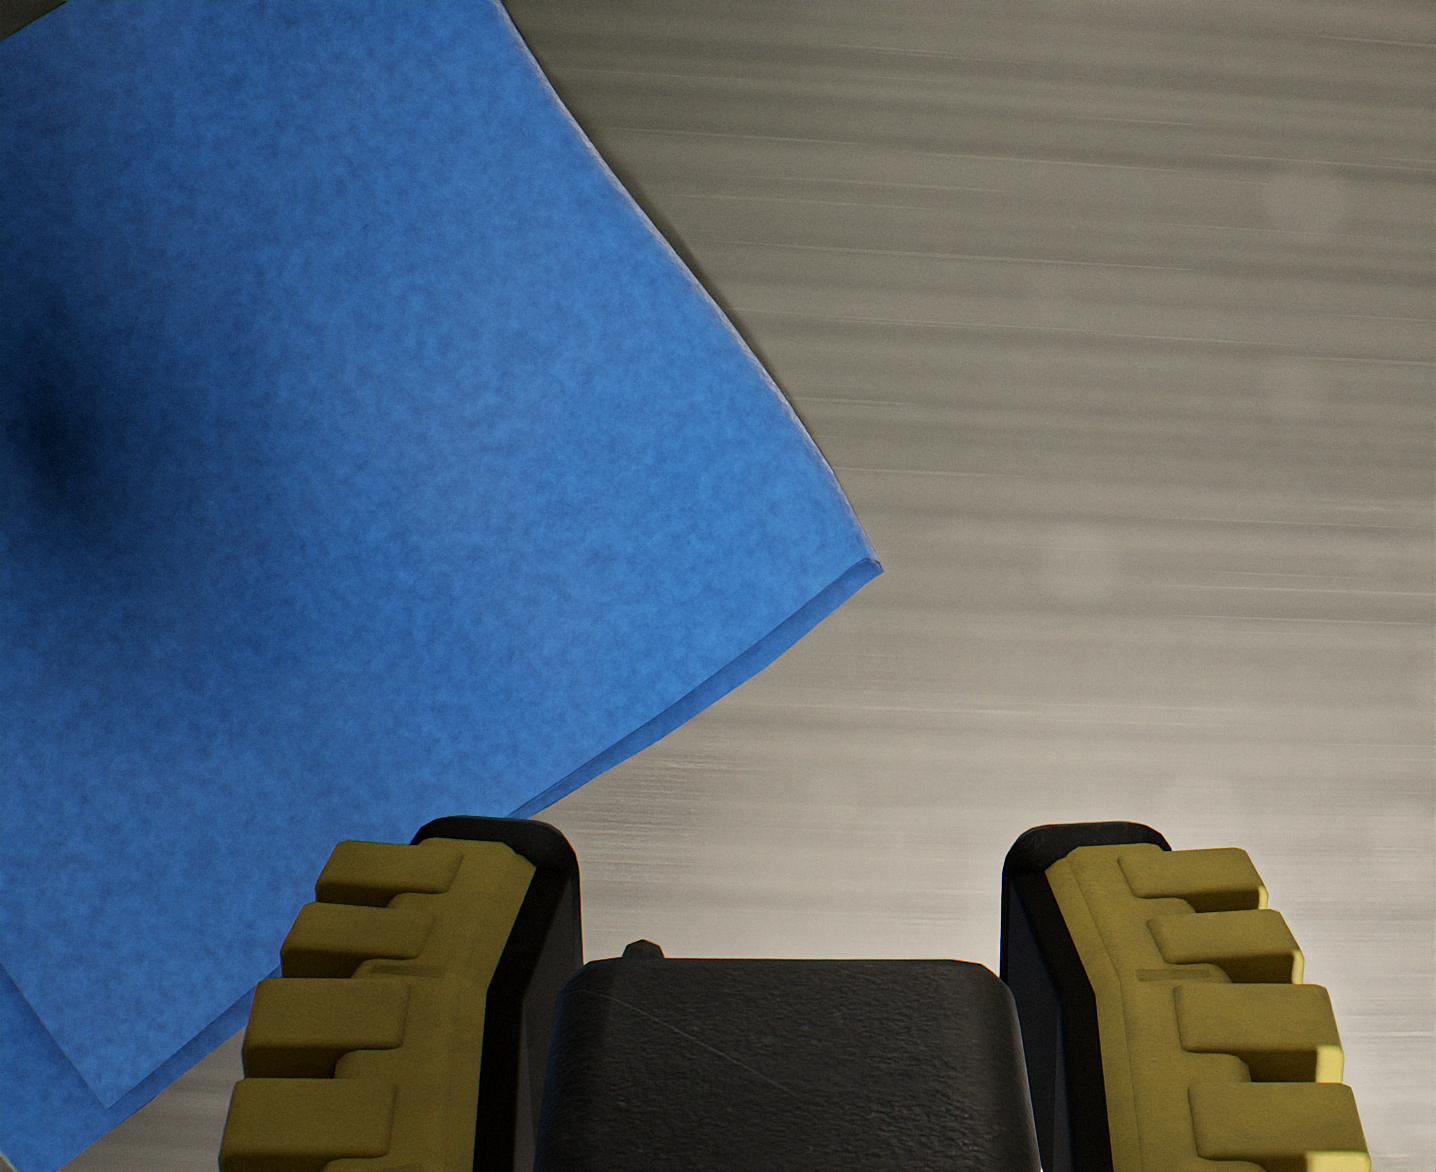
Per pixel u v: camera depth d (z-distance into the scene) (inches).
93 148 15.77
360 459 16.06
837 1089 4.99
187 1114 15.86
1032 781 17.39
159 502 15.69
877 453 17.38
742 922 16.85
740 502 16.51
